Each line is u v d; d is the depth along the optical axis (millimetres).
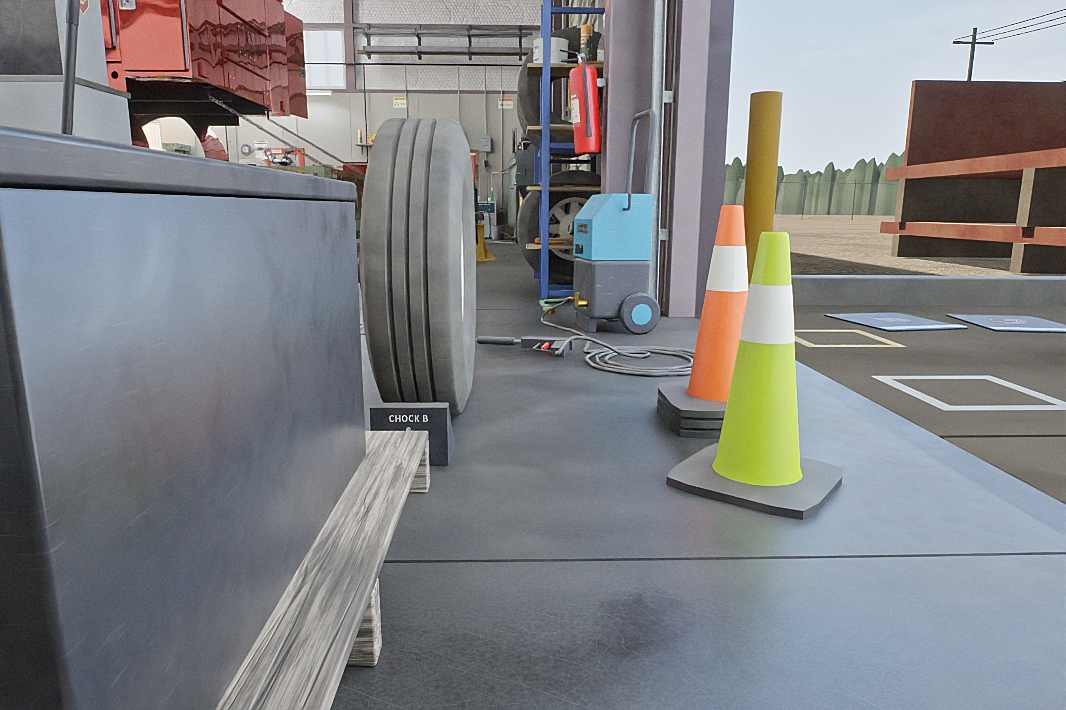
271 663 613
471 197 1841
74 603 374
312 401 828
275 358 698
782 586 945
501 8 11837
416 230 1349
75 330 376
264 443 666
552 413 1746
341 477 969
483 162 12210
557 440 1542
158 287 465
